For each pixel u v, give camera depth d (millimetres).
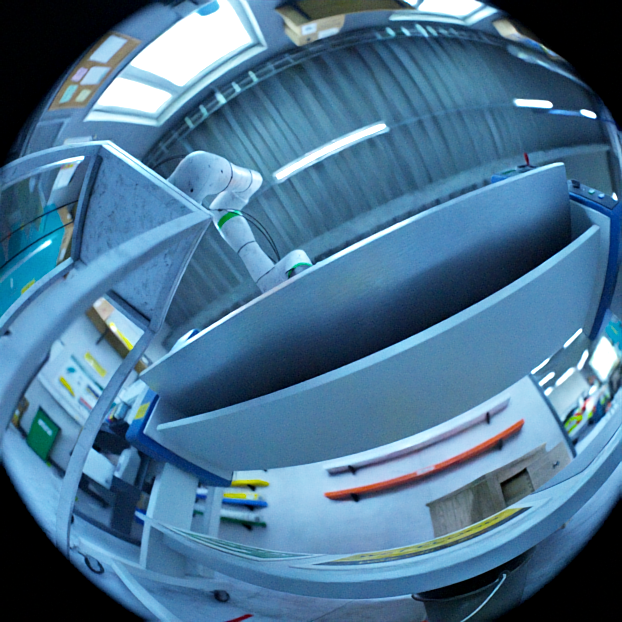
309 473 1843
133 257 171
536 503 115
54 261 1160
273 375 593
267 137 2325
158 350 3541
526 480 347
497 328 360
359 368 399
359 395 442
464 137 2232
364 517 1268
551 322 363
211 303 3701
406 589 130
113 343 2527
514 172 548
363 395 443
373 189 2838
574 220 304
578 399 3392
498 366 429
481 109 1820
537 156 1822
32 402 750
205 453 666
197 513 1648
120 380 322
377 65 1683
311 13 540
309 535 1282
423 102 1995
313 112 2194
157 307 424
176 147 2253
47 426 774
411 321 505
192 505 558
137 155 1722
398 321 504
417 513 1101
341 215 3018
